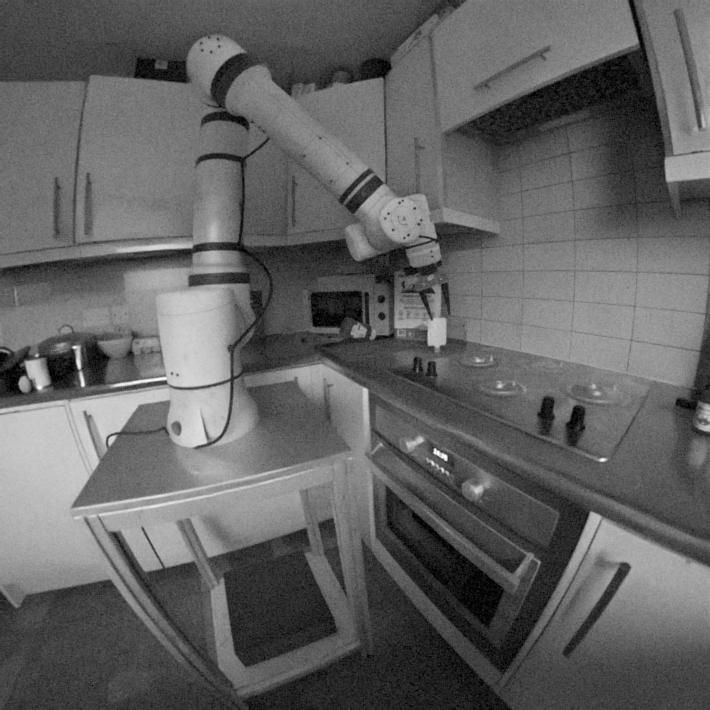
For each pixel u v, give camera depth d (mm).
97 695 325
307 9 716
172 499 313
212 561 945
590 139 639
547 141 759
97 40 553
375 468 692
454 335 1301
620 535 248
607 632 237
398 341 1233
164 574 816
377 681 544
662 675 161
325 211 1141
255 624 549
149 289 1141
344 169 504
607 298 707
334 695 496
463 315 1238
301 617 592
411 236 562
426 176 865
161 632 301
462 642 525
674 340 551
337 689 515
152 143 786
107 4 440
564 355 854
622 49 306
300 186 1141
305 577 734
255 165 1058
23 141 503
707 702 112
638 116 500
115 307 1049
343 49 975
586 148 658
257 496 385
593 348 763
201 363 437
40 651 355
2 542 436
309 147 480
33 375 547
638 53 331
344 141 1060
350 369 843
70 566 578
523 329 985
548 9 382
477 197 908
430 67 738
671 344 559
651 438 350
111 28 533
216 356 456
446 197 838
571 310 815
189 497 327
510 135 816
